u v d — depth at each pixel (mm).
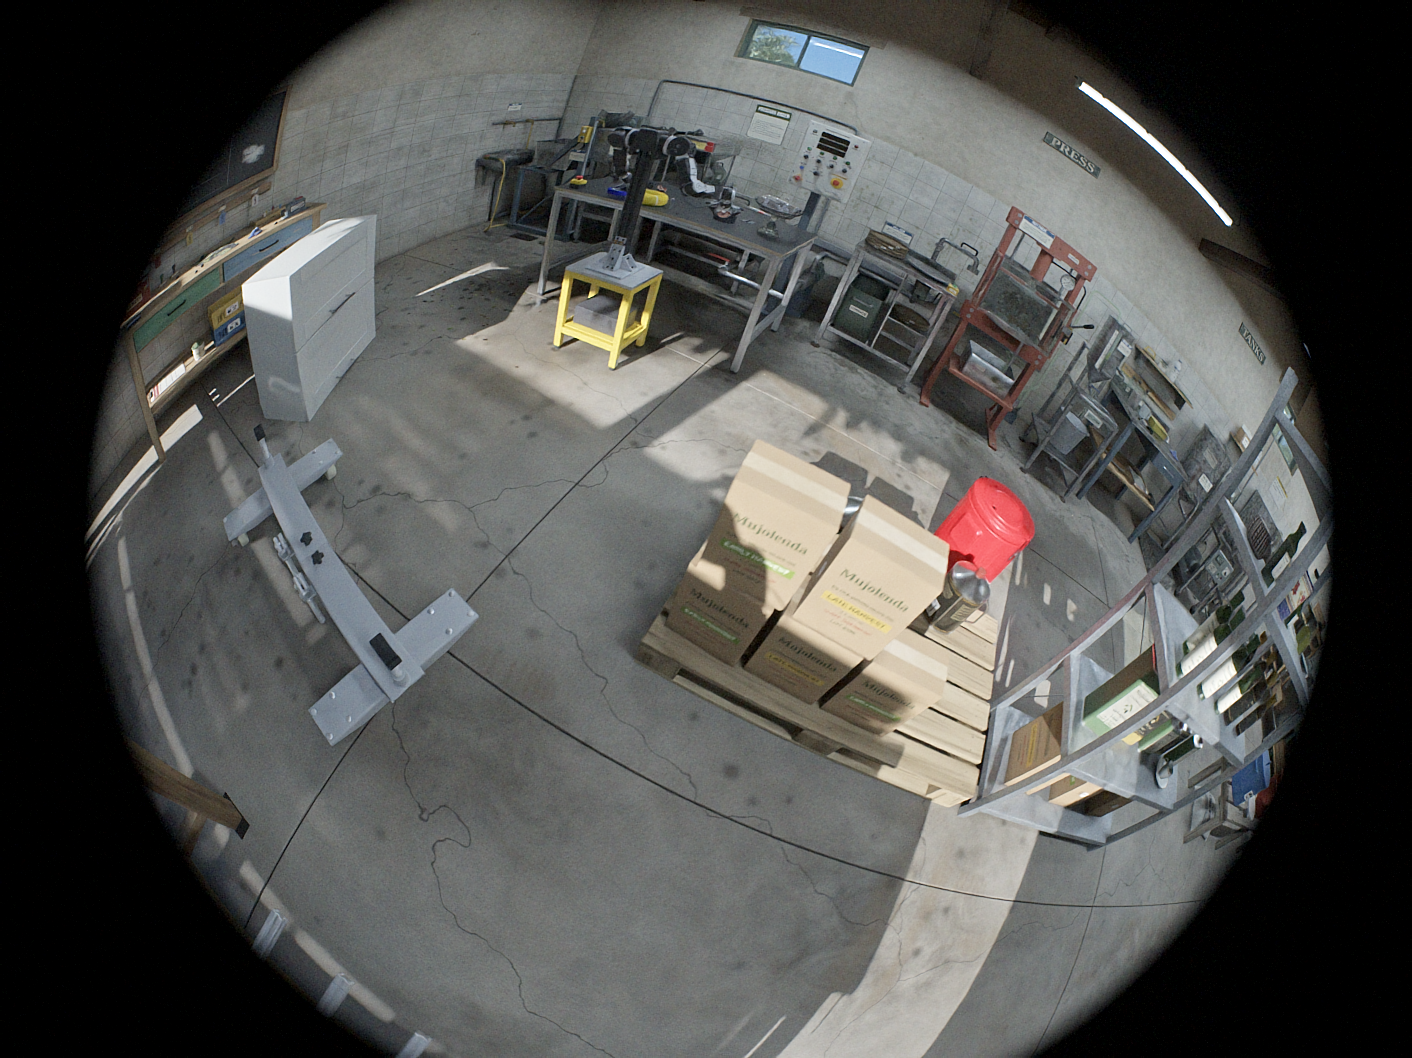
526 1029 653
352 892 760
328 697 998
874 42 2048
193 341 1404
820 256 3346
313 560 1145
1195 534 863
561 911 972
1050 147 2056
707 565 1227
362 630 1114
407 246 2954
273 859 677
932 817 1389
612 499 1920
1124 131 1473
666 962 934
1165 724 1026
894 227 2898
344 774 994
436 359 2194
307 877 710
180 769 624
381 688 1044
